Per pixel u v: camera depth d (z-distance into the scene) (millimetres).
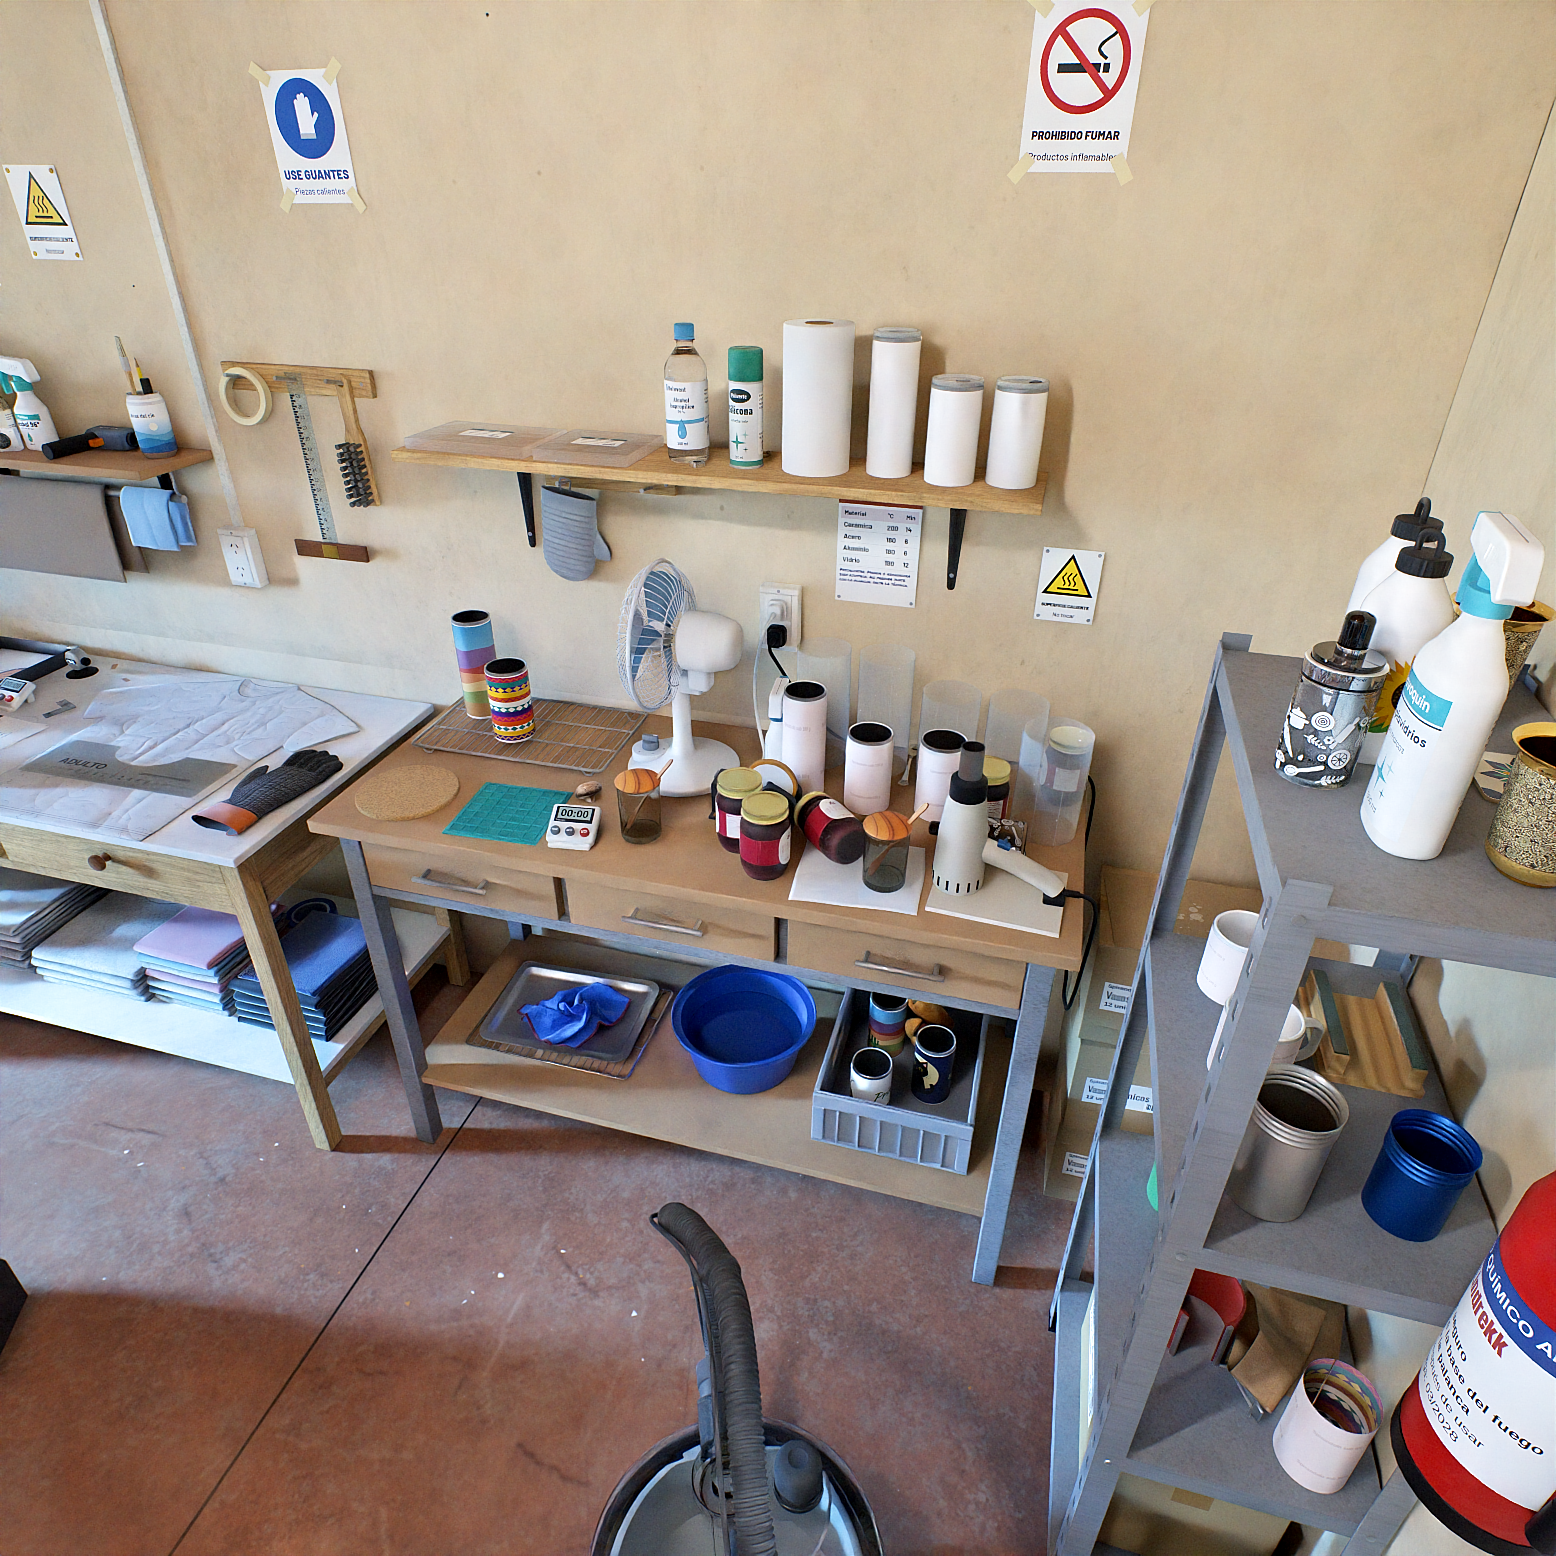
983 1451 1663
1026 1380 1762
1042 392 1480
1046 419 1608
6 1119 2227
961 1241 1992
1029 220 1480
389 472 1978
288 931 2359
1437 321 1409
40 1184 2085
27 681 2201
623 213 1625
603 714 2083
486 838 1686
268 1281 1907
